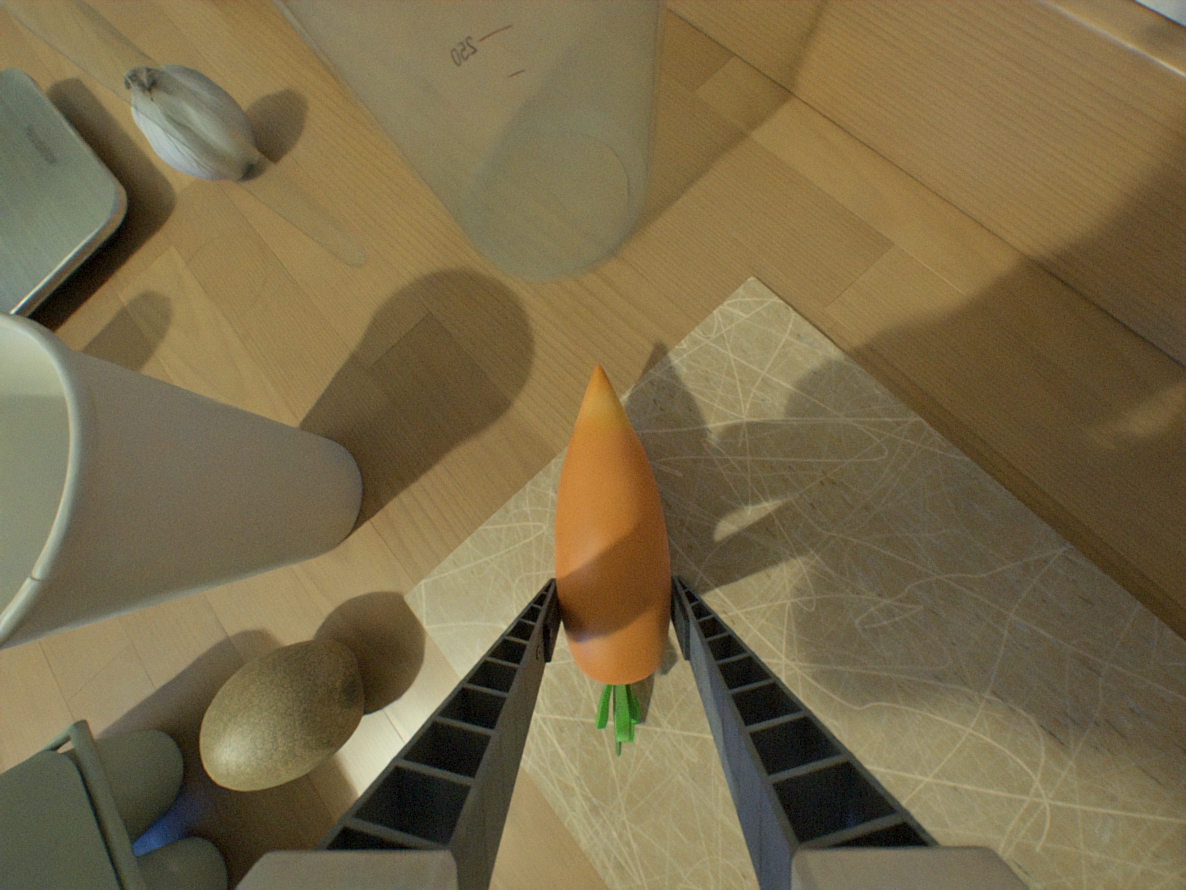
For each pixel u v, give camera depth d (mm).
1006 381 147
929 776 128
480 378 176
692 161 179
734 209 172
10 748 177
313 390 186
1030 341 148
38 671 182
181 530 100
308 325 192
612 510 114
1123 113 110
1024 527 136
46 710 178
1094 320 146
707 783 136
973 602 134
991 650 131
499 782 67
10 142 217
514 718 78
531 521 159
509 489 166
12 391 108
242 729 124
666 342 167
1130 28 101
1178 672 124
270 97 221
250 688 129
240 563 124
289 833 155
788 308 159
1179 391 139
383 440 177
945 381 150
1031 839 122
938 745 129
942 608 135
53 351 83
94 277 217
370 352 185
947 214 160
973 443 145
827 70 159
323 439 168
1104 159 118
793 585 143
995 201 147
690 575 148
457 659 154
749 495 150
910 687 133
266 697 128
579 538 115
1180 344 135
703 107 183
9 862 114
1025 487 140
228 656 170
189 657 173
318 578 171
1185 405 138
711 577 147
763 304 161
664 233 175
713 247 171
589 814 139
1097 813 121
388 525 170
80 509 78
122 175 227
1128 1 102
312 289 196
